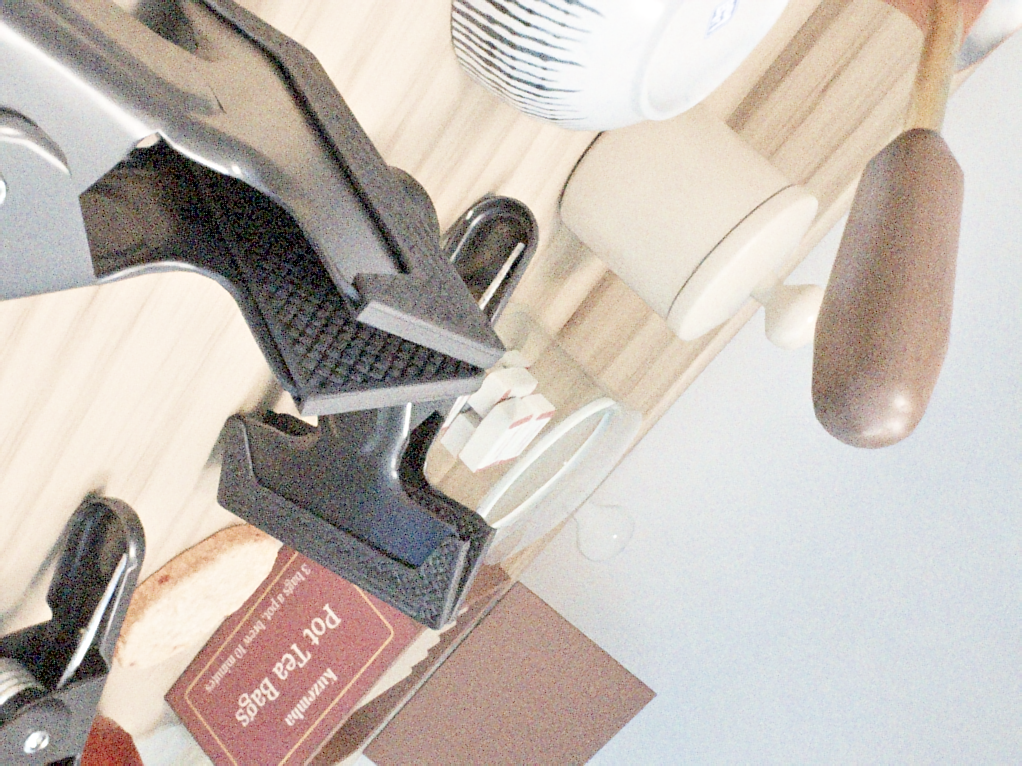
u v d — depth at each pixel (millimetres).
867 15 445
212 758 495
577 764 531
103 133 145
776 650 528
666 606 553
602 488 561
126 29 152
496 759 541
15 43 131
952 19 273
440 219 345
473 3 257
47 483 294
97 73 140
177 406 313
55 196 146
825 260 491
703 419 529
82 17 140
